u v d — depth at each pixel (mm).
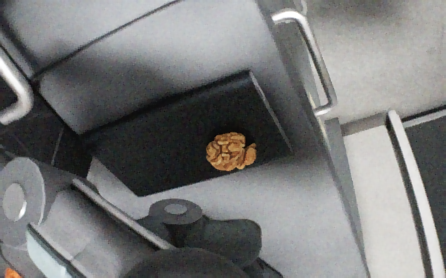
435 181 1131
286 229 340
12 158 86
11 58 203
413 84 1235
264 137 234
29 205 67
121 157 253
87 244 62
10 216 67
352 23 1078
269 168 274
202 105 216
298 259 390
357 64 1194
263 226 336
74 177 80
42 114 218
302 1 493
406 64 1173
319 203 307
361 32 1099
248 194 299
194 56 204
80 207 69
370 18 1057
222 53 202
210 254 60
